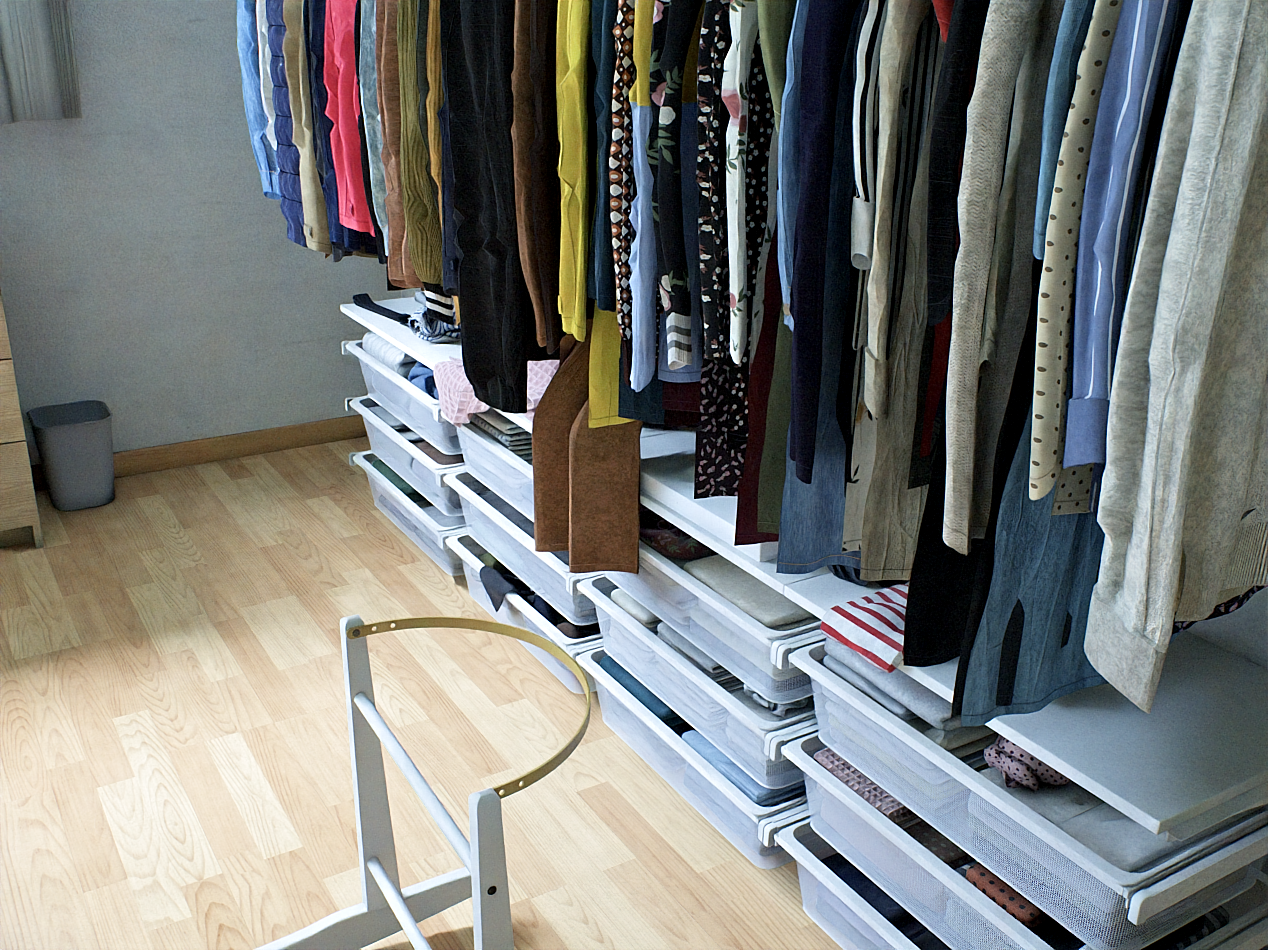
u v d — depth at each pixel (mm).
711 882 1999
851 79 1325
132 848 2047
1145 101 929
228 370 3636
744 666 1880
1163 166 929
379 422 3034
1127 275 1044
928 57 1238
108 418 3284
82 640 2683
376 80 2233
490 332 1983
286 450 3793
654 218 1530
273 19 2618
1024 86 1112
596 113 1626
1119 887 1287
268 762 2279
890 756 1640
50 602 2843
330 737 2359
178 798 2174
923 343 1288
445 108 1972
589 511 1989
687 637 2019
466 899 1899
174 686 2517
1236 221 873
